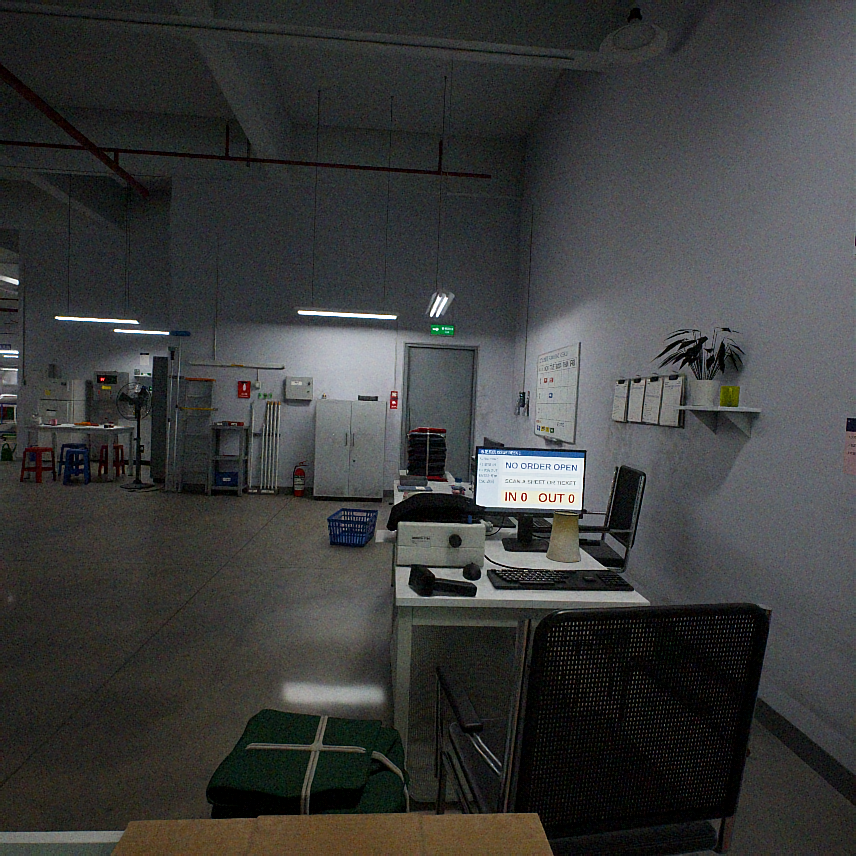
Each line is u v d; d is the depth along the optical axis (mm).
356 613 3450
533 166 7010
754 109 2631
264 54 5730
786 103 2412
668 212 3434
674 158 3385
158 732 2161
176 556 4481
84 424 8312
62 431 7893
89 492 7065
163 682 2534
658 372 3479
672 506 3241
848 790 1946
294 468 7445
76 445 8354
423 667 1804
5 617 3166
